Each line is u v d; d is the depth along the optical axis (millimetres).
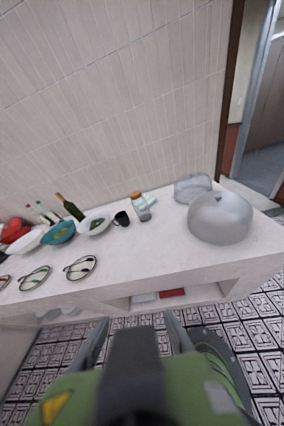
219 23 496
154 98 637
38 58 523
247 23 1332
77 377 65
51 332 1129
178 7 465
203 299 800
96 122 687
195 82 606
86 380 64
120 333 72
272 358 669
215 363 510
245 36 1389
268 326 763
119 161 843
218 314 878
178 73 582
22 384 901
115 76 574
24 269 675
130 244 573
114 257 537
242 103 1661
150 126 718
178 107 668
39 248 816
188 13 476
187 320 904
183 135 763
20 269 687
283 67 2008
